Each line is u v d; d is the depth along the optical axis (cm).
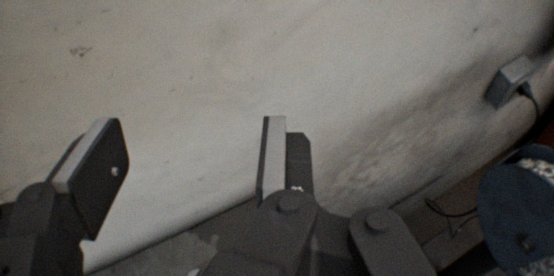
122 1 27.4
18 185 36.4
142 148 42.4
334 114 56.4
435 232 142.9
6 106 28.5
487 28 58.0
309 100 50.6
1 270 6.1
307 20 38.7
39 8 23.8
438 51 56.2
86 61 29.9
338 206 92.3
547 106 138.8
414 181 109.9
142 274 58.3
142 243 60.8
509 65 74.8
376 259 7.2
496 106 80.8
